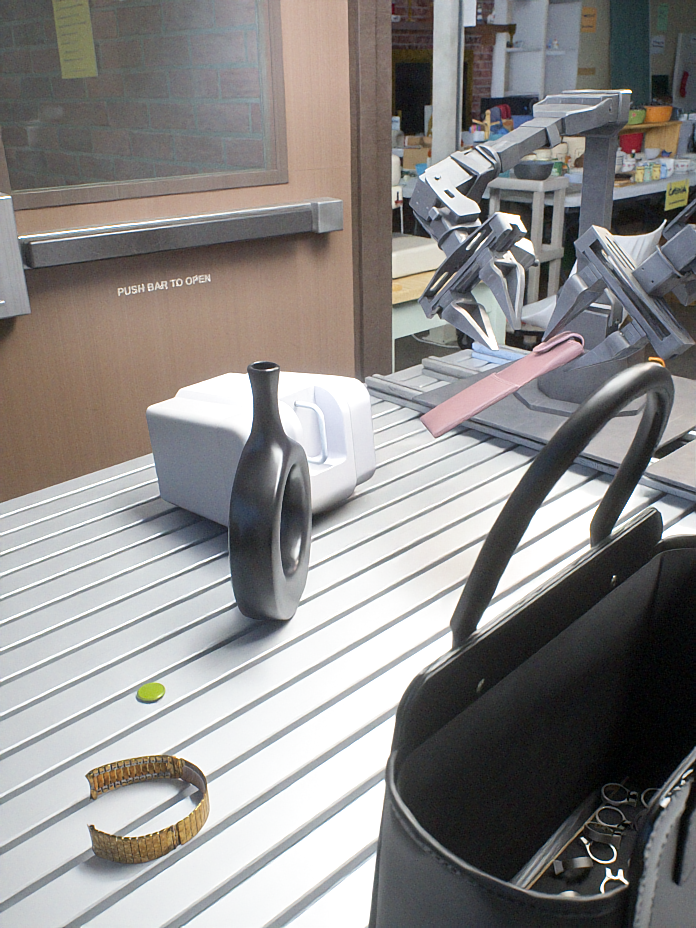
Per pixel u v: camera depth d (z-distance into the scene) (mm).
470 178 1032
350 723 751
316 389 1062
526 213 5520
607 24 9100
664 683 650
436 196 1010
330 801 670
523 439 1292
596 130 1214
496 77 7778
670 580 617
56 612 917
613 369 1310
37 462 1583
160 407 1076
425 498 1145
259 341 1773
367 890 596
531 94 8190
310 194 1733
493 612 900
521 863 601
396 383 1481
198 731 747
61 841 640
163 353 1659
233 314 1719
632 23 9208
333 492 1056
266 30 1590
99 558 1022
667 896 380
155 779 695
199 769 673
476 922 373
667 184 4285
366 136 1819
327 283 1824
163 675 827
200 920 577
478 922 371
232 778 695
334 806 670
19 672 827
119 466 1261
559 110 1134
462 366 1557
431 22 6895
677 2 9834
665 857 366
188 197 1589
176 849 632
